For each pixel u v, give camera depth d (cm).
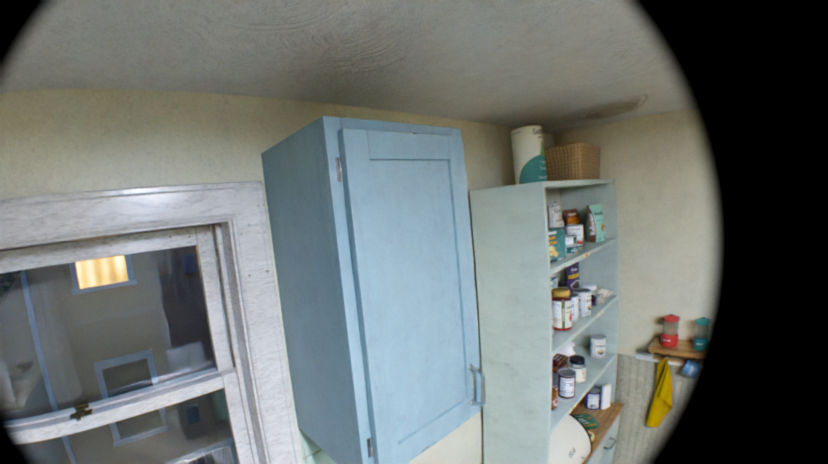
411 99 98.8
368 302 61.4
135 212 66.8
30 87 54.8
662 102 113.4
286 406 85.7
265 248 82.5
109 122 64.6
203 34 51.5
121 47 50.4
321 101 92.2
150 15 43.8
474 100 105.0
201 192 74.2
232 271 82.1
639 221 148.9
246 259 80.3
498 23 57.2
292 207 72.9
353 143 59.5
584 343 173.8
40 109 57.2
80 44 46.4
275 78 73.3
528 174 126.7
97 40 46.7
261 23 51.1
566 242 128.7
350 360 61.7
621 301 159.9
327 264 63.8
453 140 75.4
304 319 75.7
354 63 70.4
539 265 109.7
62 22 39.5
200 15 46.3
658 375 143.2
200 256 89.2
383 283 64.5
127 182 66.9
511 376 123.2
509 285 119.9
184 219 72.3
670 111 128.0
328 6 48.7
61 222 59.2
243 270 79.8
